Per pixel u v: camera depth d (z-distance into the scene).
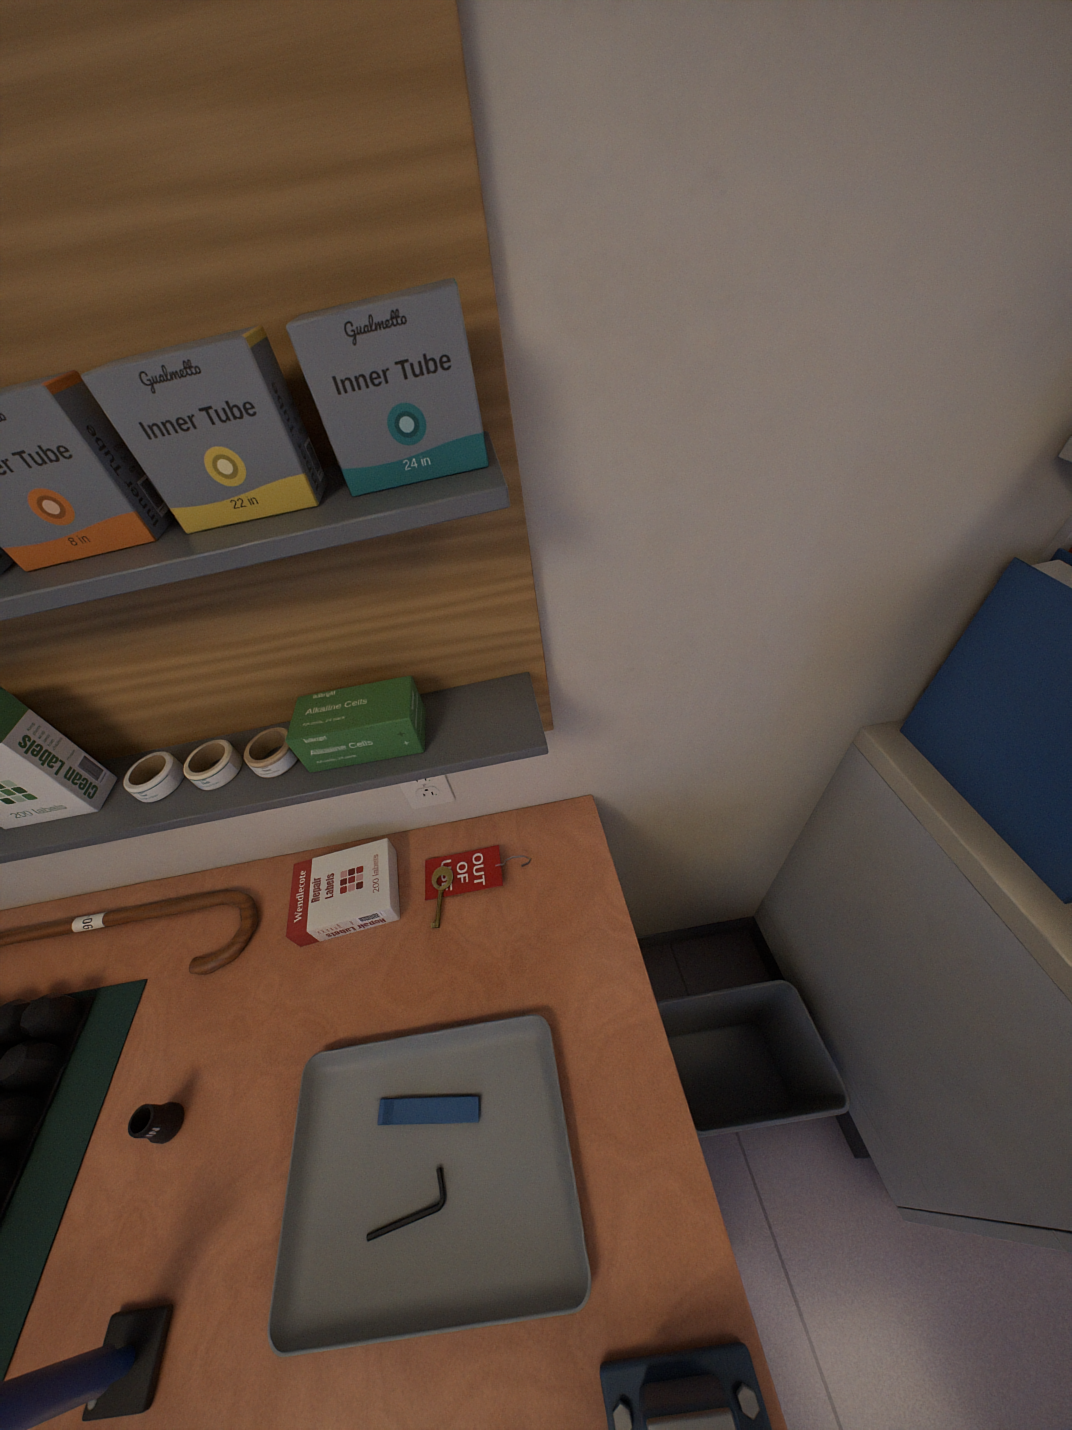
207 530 0.327
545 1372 0.408
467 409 0.293
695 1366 0.389
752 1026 1.212
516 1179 0.489
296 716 0.487
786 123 0.291
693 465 0.429
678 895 1.138
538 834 0.752
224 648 0.486
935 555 0.529
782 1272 0.945
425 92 0.256
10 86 0.240
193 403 0.275
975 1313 0.877
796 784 0.840
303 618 0.472
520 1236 0.462
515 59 0.263
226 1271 0.481
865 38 0.271
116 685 0.503
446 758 0.486
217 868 0.811
